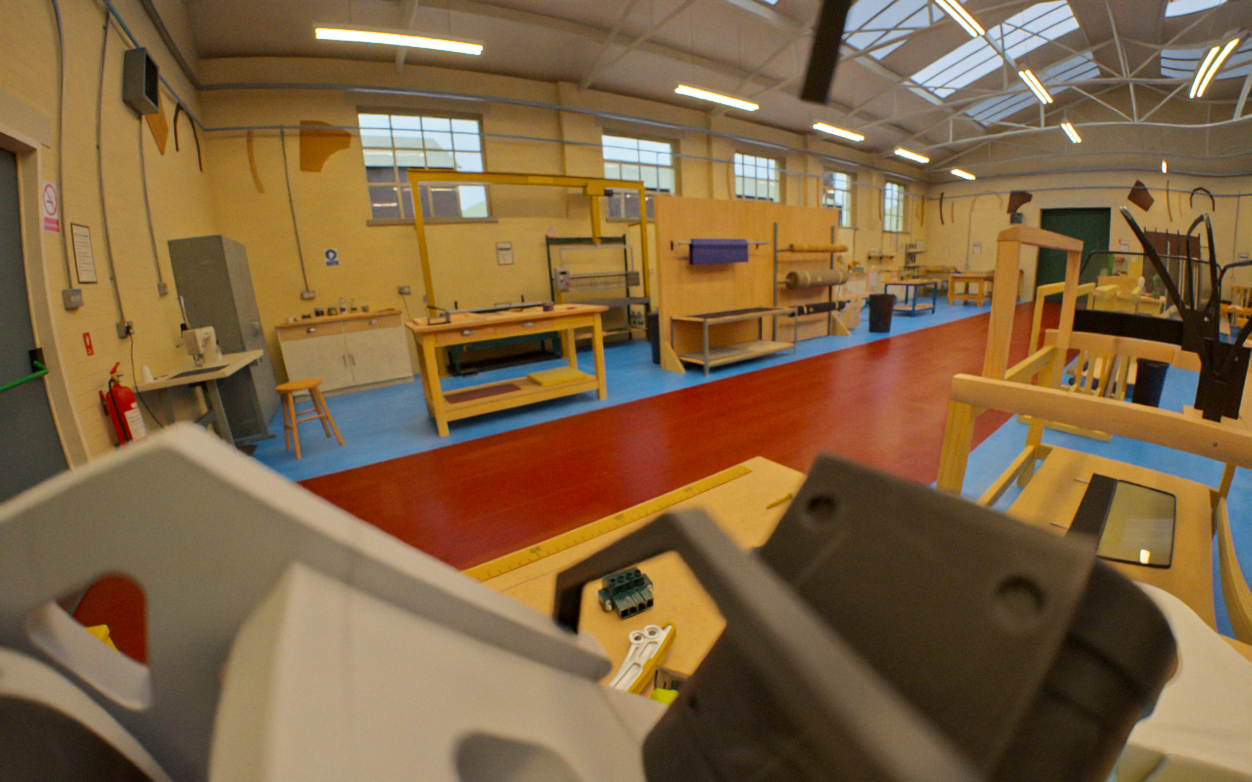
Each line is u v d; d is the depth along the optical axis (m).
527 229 6.192
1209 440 0.598
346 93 4.636
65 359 1.501
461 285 5.852
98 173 1.850
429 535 1.937
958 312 8.852
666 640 0.279
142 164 2.456
